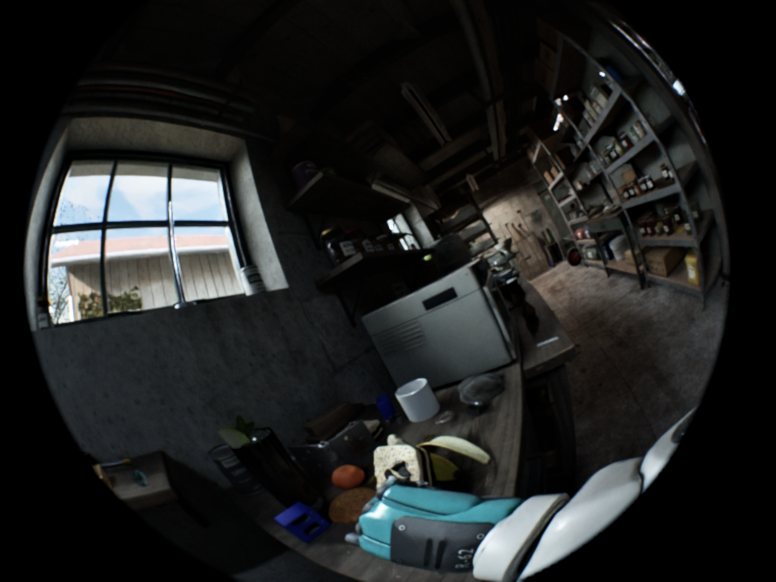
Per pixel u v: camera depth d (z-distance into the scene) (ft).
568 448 1.333
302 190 2.665
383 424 1.456
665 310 2.140
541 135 7.637
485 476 0.552
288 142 2.907
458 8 2.038
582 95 4.022
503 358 1.865
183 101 1.711
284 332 2.036
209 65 2.394
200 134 2.137
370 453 1.053
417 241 8.318
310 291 2.572
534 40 3.868
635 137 2.036
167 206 1.895
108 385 0.507
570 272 10.981
